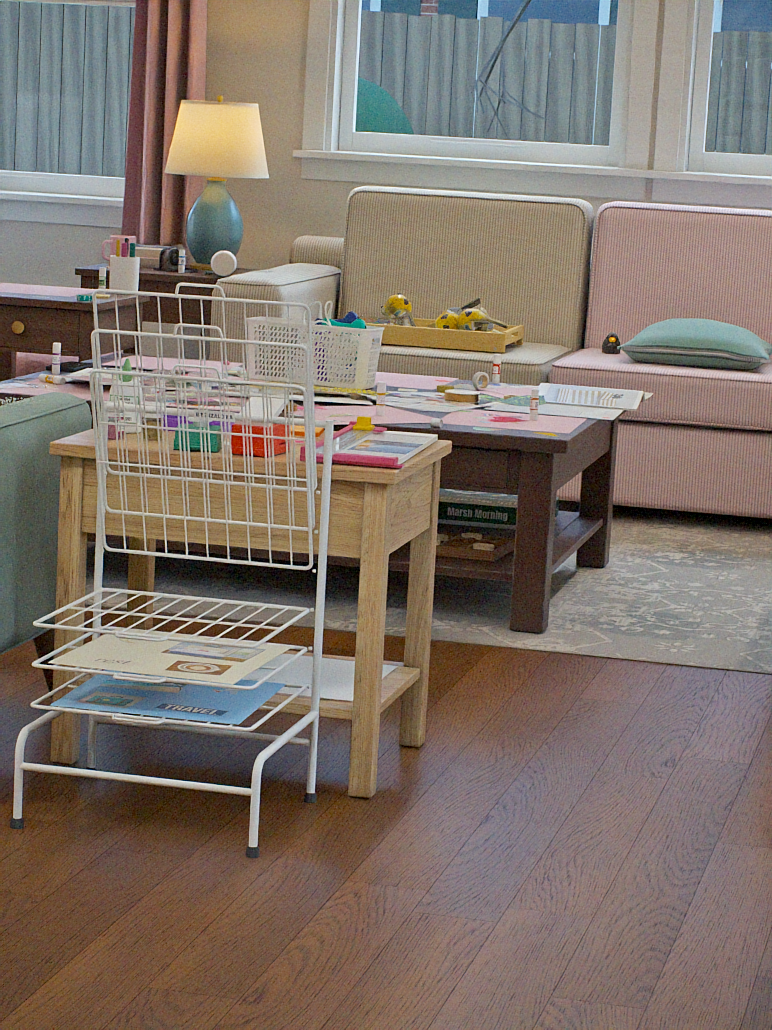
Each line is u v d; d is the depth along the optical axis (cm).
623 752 484.6
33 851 402.8
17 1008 334.7
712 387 734.3
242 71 867.8
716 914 389.8
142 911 376.6
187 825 421.5
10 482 447.0
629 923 383.2
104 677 432.8
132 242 819.1
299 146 866.9
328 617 590.0
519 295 807.7
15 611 454.7
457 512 645.2
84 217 886.1
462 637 576.2
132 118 867.5
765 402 731.4
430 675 540.3
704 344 746.5
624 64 847.1
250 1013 337.5
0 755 458.4
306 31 861.0
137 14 861.9
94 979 347.1
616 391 646.8
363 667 439.2
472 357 751.2
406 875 400.9
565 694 529.6
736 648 580.2
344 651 558.9
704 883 405.1
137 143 872.1
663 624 602.8
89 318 717.9
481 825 430.7
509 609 610.7
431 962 361.2
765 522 761.8
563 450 572.9
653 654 569.1
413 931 374.2
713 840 429.3
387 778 457.1
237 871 398.2
